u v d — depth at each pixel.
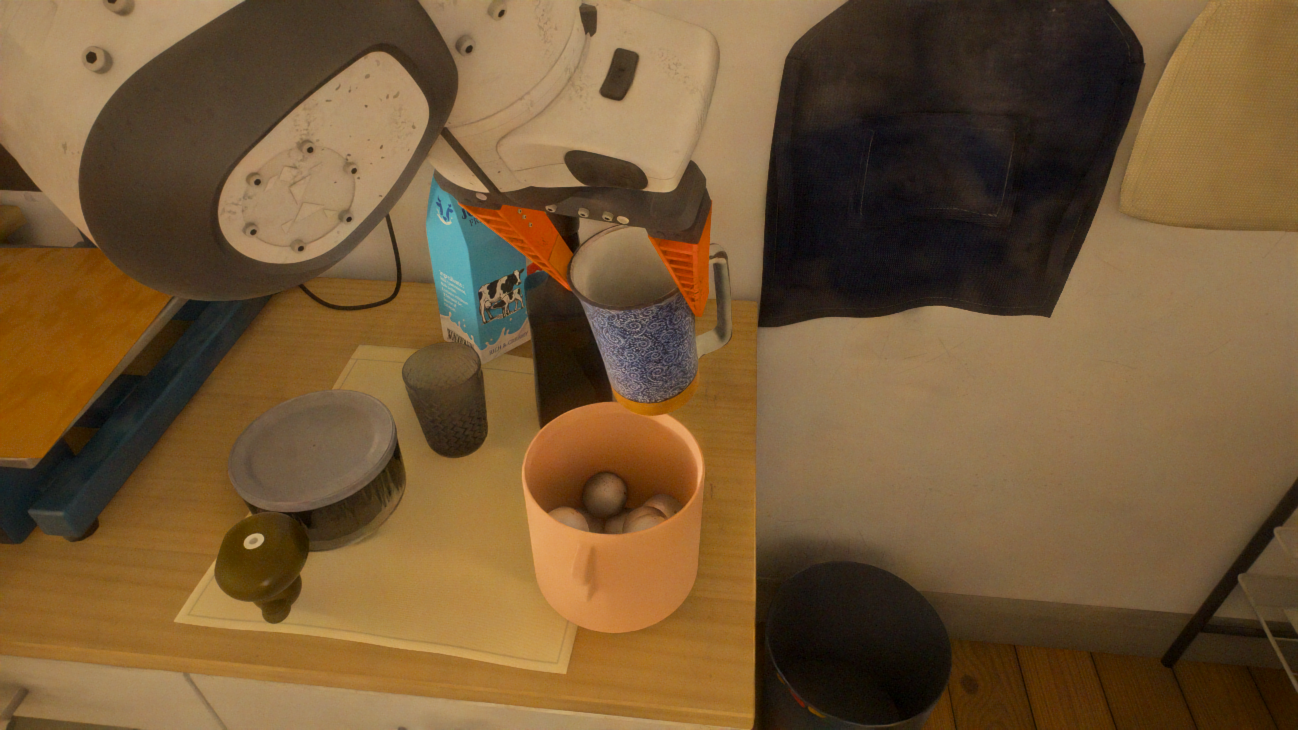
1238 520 1.305
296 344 1.037
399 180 0.250
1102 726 1.438
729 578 0.762
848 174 0.969
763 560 1.504
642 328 0.502
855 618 1.425
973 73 0.887
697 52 0.308
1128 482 1.277
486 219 0.460
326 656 0.705
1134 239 1.011
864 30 0.860
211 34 0.200
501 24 0.266
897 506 1.371
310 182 0.228
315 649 0.710
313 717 0.749
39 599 0.752
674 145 0.299
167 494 0.847
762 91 0.941
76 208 0.212
